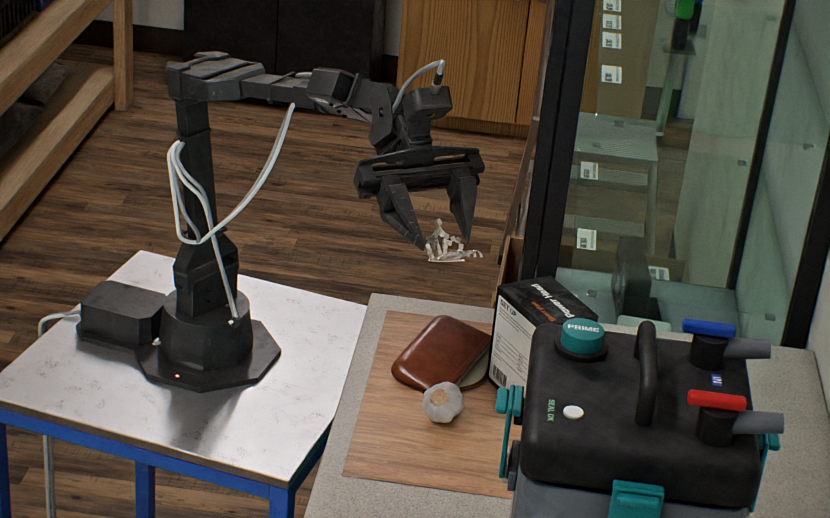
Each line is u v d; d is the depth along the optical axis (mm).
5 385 2057
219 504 3082
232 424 2020
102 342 2161
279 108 4951
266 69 4857
